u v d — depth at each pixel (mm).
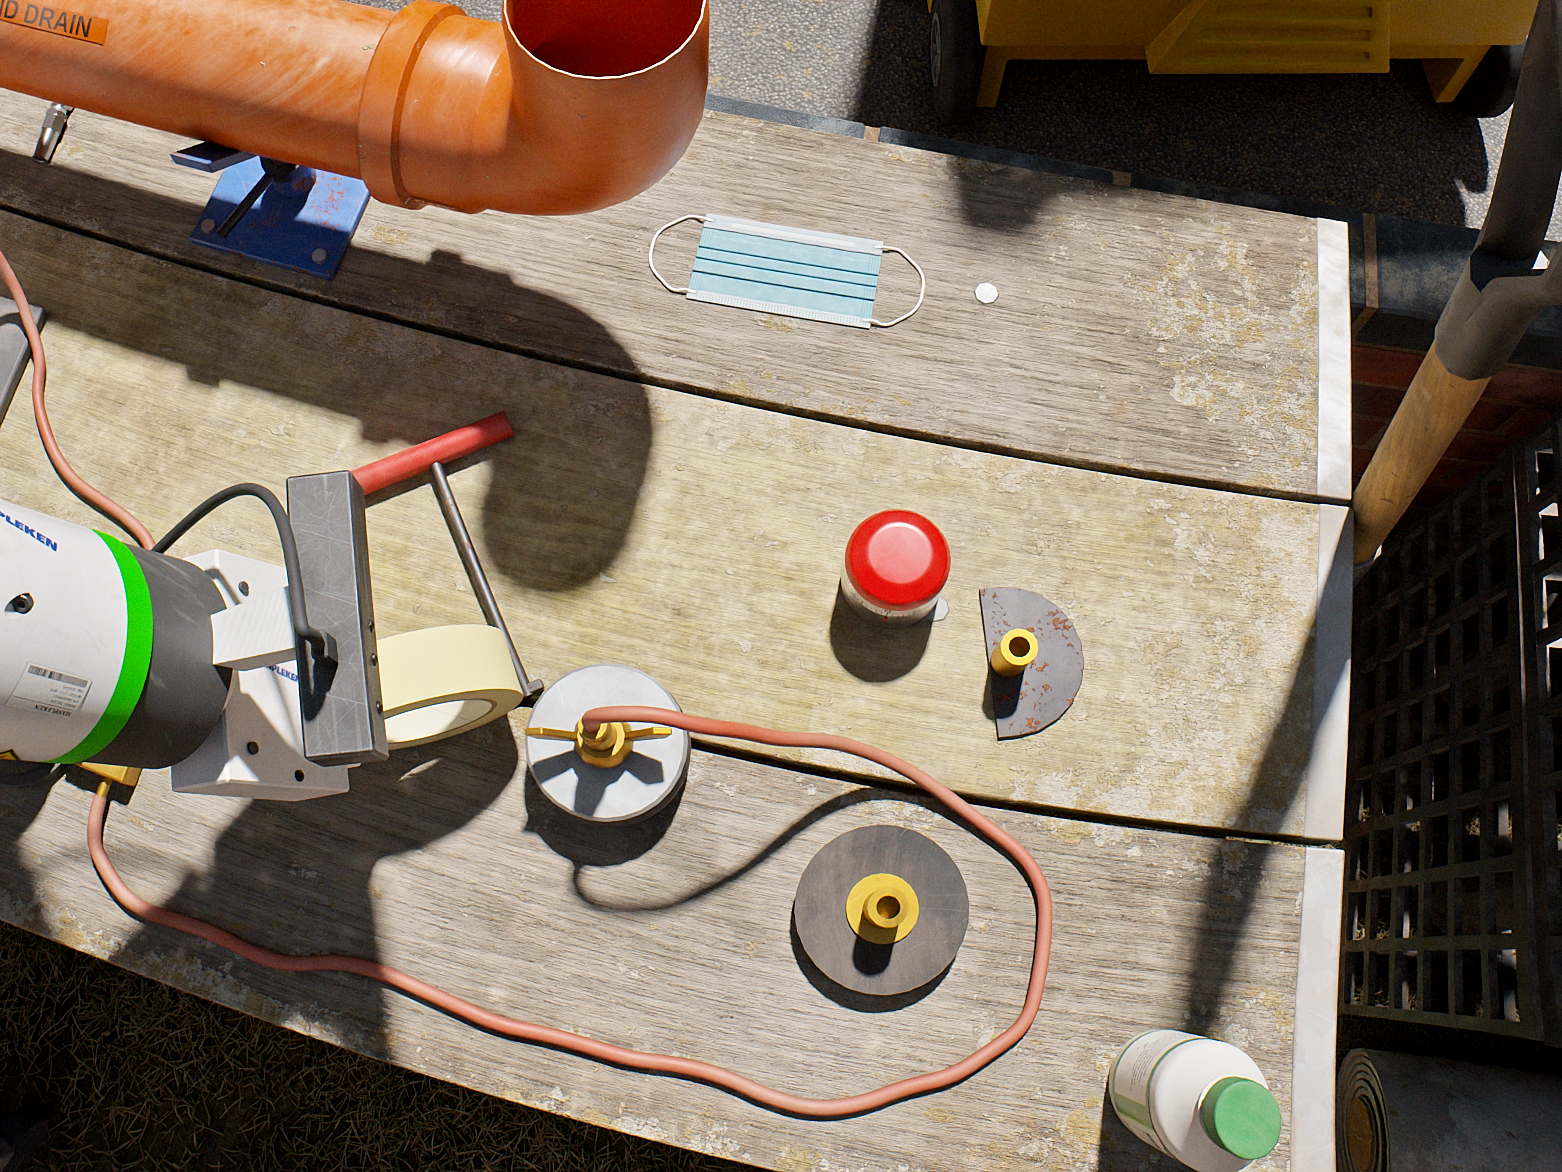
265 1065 1019
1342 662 731
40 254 883
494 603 741
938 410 843
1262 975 613
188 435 804
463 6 1894
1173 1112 492
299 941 609
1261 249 926
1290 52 1598
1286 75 1857
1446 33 1614
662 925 631
